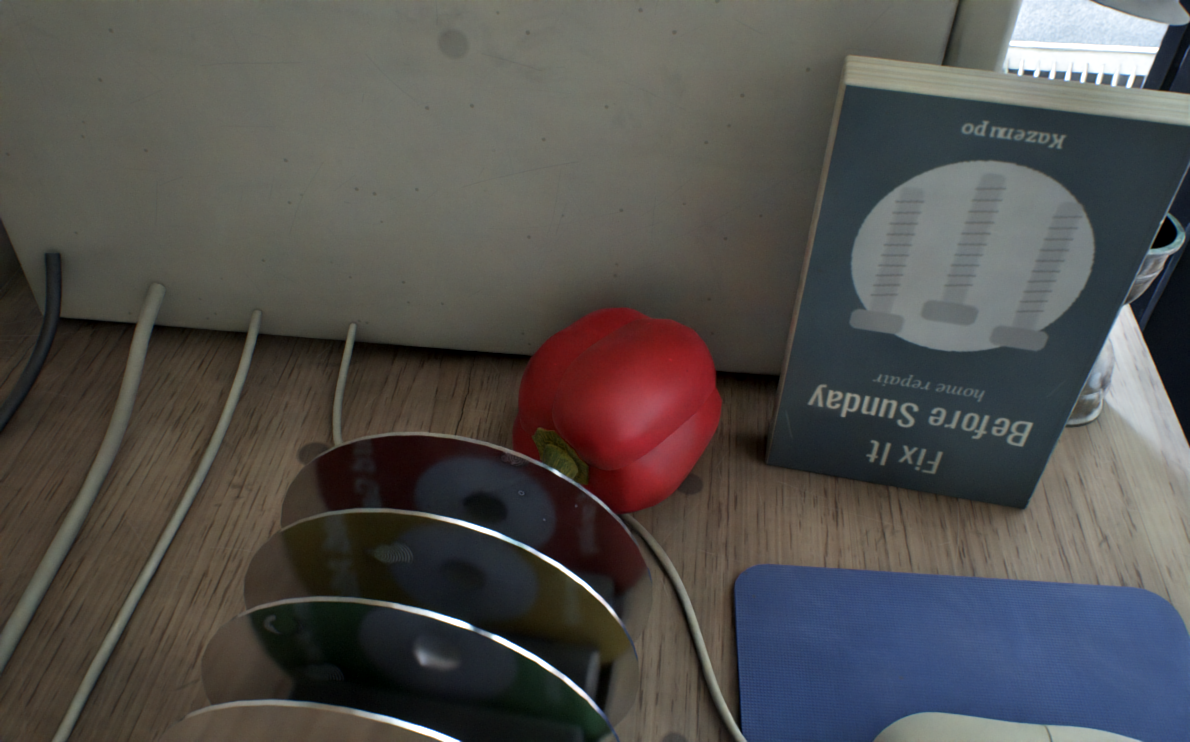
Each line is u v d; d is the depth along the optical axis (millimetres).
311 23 384
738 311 455
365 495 311
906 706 366
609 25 373
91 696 367
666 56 379
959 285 371
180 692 369
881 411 418
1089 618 394
